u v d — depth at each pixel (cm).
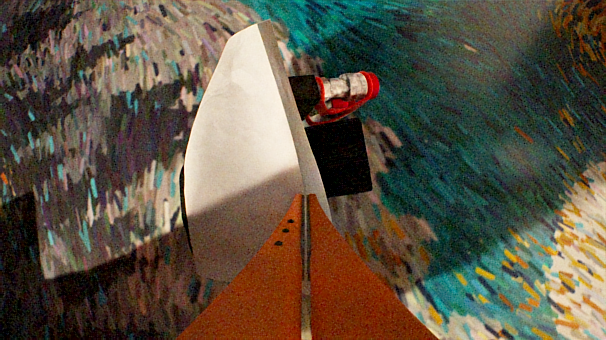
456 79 37.8
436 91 37.4
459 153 35.6
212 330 6.8
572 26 40.5
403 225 33.8
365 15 40.0
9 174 35.7
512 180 34.8
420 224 33.8
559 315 30.8
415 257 33.1
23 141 36.9
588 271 31.9
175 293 32.4
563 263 32.3
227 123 26.5
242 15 40.2
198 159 25.6
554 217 33.6
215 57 38.7
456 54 38.7
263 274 9.3
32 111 37.9
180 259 33.3
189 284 32.7
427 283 32.4
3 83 39.3
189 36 39.6
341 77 31.2
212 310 7.6
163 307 32.1
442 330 31.2
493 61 38.5
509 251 32.9
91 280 32.6
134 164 35.7
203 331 6.8
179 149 36.0
